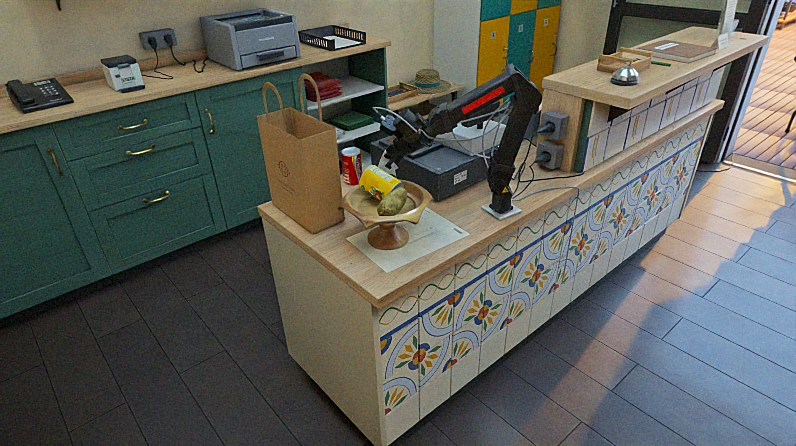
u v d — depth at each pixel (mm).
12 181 2073
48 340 2231
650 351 2084
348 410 1706
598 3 3765
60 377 2050
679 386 1931
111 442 1791
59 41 2333
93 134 2201
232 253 2762
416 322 1464
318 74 3169
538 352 2095
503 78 1349
